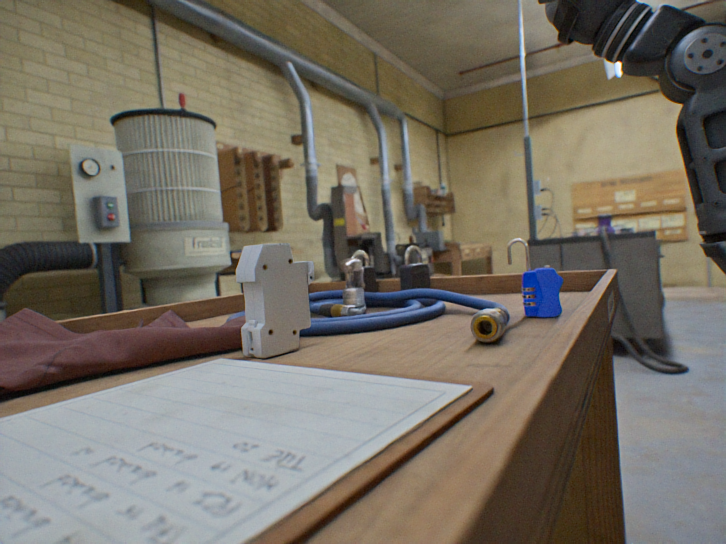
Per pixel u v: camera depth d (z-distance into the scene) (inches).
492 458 4.24
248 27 127.76
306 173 152.38
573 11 20.13
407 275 28.91
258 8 144.05
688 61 18.43
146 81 109.45
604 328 15.97
